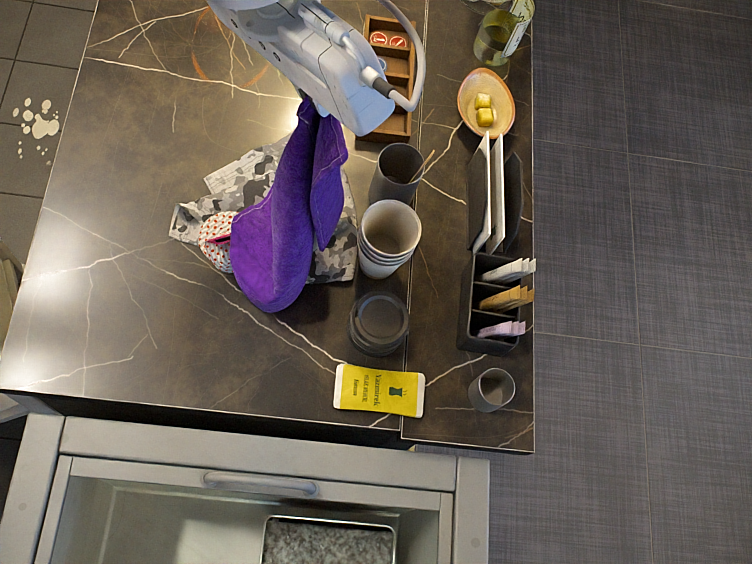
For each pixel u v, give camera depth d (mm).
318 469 871
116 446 851
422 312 939
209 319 899
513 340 894
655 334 1990
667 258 2081
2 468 1656
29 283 886
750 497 1861
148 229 930
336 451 882
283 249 771
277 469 865
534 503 1784
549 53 2292
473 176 984
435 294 950
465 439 887
